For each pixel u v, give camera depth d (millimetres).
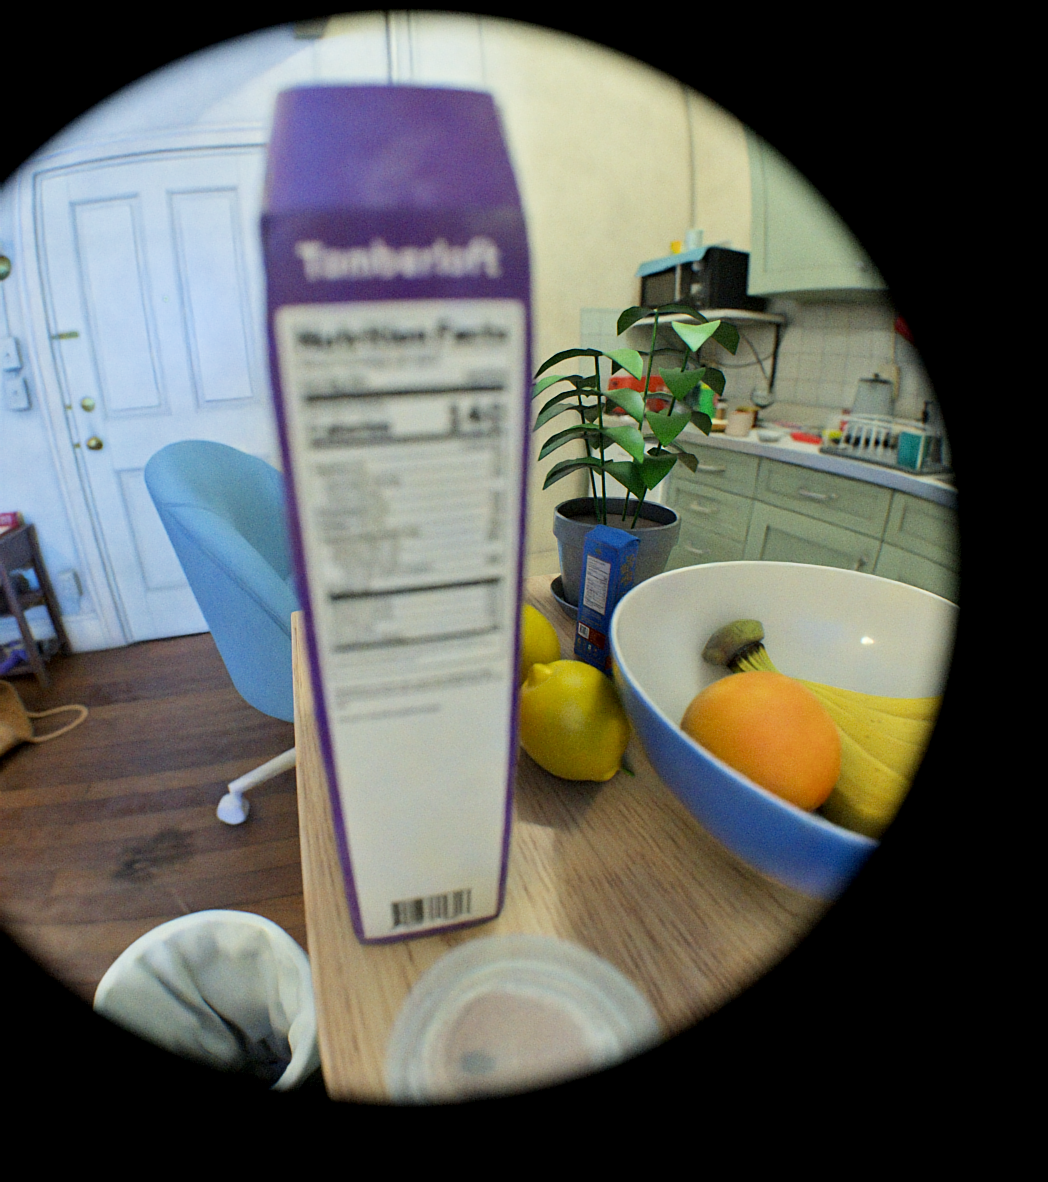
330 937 195
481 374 114
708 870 210
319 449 114
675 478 1833
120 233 1664
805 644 297
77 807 1314
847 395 1598
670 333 2324
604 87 1826
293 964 556
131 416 1908
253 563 817
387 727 147
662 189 2055
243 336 1908
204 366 1912
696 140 1954
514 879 218
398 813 161
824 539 1263
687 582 306
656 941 182
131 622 2201
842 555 1220
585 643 373
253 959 625
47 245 1603
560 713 247
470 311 109
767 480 1432
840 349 1584
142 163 1585
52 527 1972
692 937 180
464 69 1701
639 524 445
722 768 149
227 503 1029
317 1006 168
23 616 1789
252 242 1786
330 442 114
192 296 1810
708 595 311
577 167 1945
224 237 1761
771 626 307
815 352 1693
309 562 124
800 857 131
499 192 101
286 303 103
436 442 118
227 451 1205
